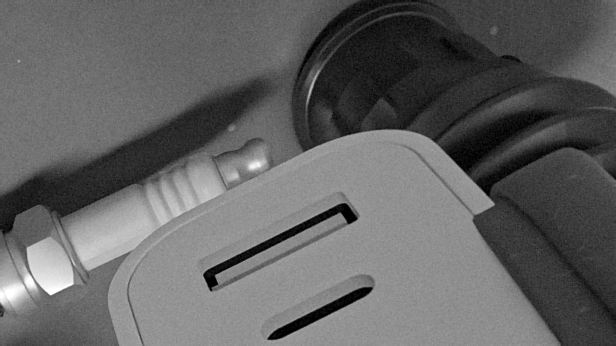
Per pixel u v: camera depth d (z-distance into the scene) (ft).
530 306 0.241
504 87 0.529
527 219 0.260
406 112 0.540
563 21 0.671
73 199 0.643
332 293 0.282
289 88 0.641
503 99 0.500
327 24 0.623
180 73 0.616
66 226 0.604
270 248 0.314
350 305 0.272
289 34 0.621
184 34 0.605
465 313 0.250
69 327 0.690
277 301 0.287
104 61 0.598
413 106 0.539
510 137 0.482
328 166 0.326
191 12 0.599
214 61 0.619
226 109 0.638
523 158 0.482
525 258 0.249
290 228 0.318
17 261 0.598
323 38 0.628
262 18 0.611
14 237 0.604
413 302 0.261
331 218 0.312
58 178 0.632
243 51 0.621
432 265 0.269
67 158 0.626
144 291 0.319
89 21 0.582
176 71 0.614
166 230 0.339
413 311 0.259
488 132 0.503
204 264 0.320
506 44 0.669
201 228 0.331
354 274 0.281
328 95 0.614
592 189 0.254
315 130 0.632
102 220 0.600
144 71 0.607
